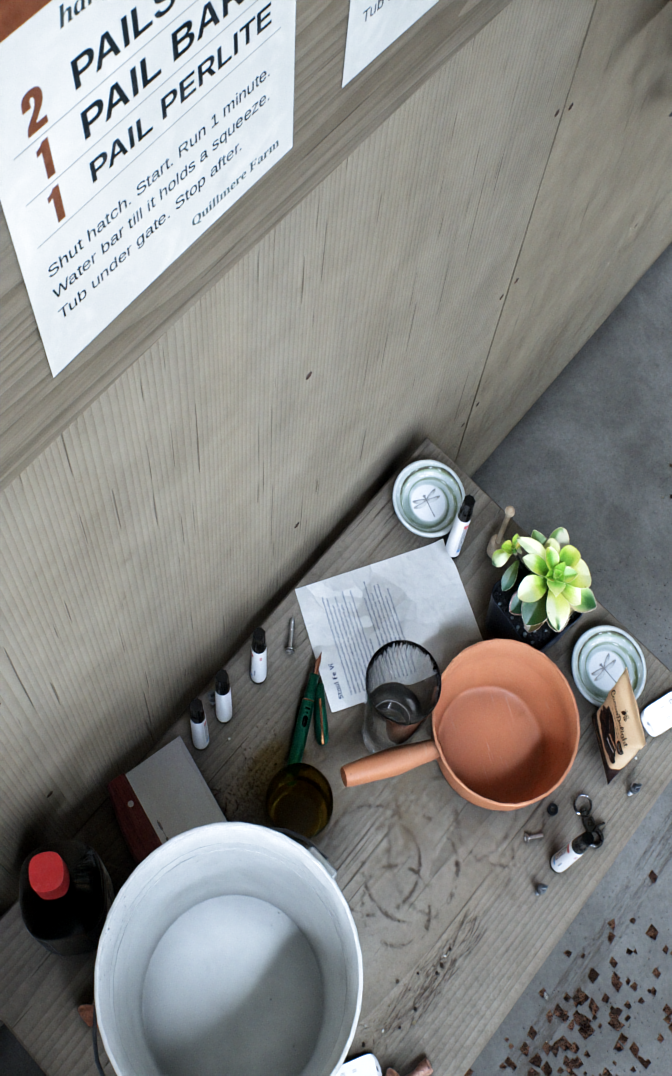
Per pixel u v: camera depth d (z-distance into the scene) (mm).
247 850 1178
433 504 1515
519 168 1255
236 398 1008
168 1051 1268
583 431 2181
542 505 2121
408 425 1537
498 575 1497
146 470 947
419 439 1632
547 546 1366
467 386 1672
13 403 694
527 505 2118
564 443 2169
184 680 1411
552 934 1343
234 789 1378
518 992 1318
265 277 907
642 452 2174
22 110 542
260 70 689
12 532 824
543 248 1546
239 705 1414
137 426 884
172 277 757
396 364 1327
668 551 2106
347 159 896
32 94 541
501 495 2122
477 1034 1299
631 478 2153
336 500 1473
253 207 789
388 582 1481
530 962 1330
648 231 2076
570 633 1476
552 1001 1817
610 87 1345
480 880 1360
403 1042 1291
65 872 1124
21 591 894
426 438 1561
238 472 1124
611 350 2248
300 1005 1294
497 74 1038
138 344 775
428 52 861
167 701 1406
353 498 1536
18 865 1319
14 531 825
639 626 2050
